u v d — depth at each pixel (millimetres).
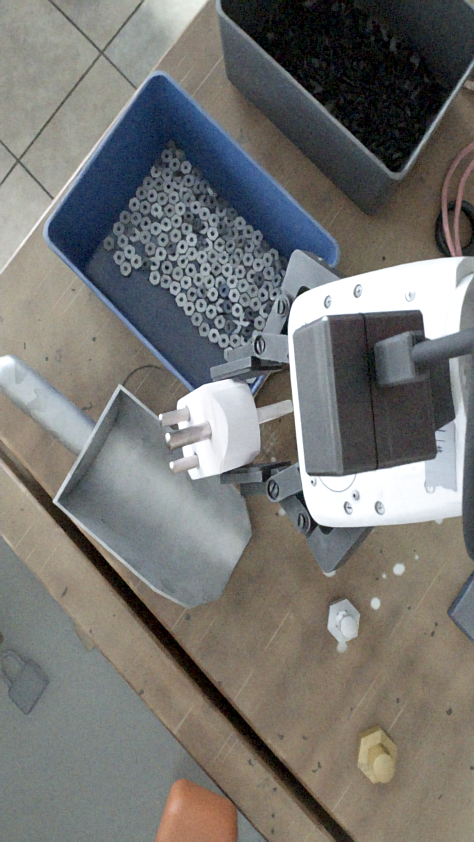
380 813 485
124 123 457
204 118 456
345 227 534
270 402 518
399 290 250
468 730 492
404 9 516
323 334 179
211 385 337
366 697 494
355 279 269
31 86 1520
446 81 539
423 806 485
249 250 523
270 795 485
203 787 481
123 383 518
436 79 544
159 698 492
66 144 1505
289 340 300
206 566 498
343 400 178
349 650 497
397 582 504
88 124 1511
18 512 505
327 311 279
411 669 497
